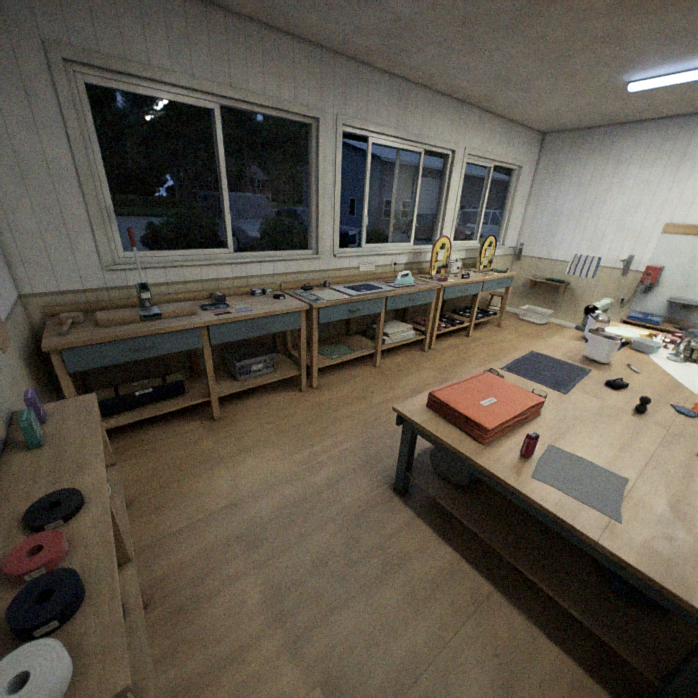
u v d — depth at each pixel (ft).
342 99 9.758
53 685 2.008
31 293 7.100
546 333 16.755
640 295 15.171
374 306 10.898
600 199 15.583
